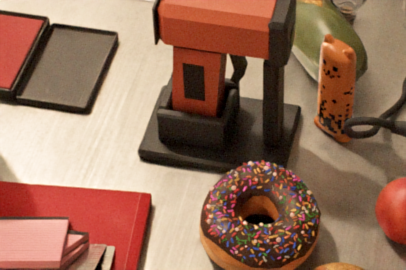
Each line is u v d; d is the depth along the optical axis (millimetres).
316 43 1112
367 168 1073
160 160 1083
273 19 968
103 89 1155
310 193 1001
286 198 994
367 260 1003
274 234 969
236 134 1091
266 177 1006
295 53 1143
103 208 1037
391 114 1107
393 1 1228
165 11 988
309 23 1125
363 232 1024
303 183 1010
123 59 1183
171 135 1078
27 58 1166
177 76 1040
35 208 1040
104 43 1195
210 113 1064
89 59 1180
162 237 1028
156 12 997
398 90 1139
